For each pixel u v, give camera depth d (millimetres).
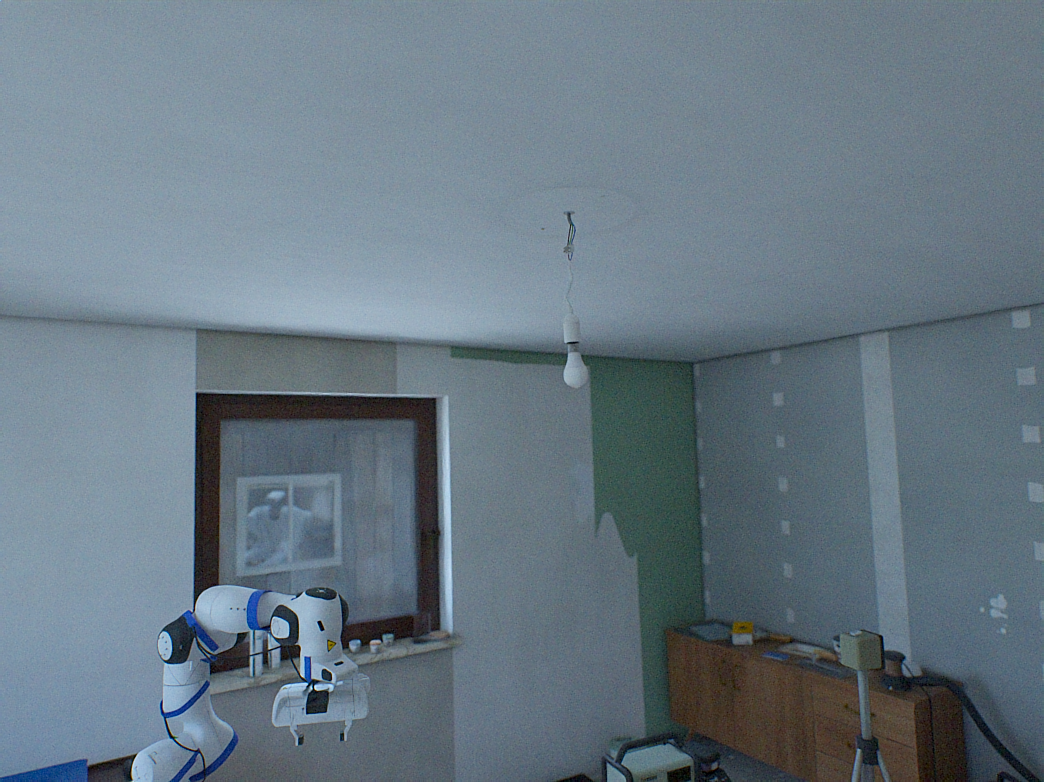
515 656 3596
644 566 4135
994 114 1177
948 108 1151
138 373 2754
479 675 3472
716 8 870
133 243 1744
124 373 2727
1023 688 2872
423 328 3044
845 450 3576
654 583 4168
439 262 1996
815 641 3704
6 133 1147
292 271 2049
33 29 874
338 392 3196
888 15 894
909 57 994
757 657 3521
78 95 1034
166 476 2778
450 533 3452
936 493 3184
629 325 3111
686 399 4450
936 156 1345
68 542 2581
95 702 2586
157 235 1687
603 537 3982
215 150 1232
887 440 3386
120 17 856
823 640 3663
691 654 3926
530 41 930
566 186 1446
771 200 1563
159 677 2706
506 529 3630
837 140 1261
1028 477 2871
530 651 3649
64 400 2611
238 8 845
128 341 2744
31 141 1178
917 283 2434
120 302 2387
